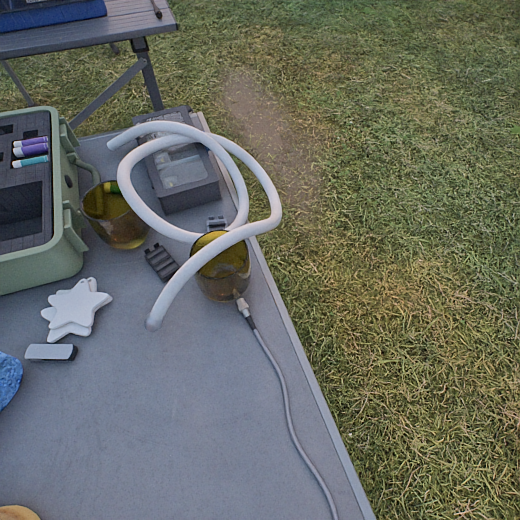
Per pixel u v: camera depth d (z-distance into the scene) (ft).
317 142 5.158
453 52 6.309
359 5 7.218
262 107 5.590
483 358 3.471
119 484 1.278
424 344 3.545
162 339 1.556
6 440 1.357
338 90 5.769
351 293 3.852
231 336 1.561
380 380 3.366
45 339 1.561
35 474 1.298
